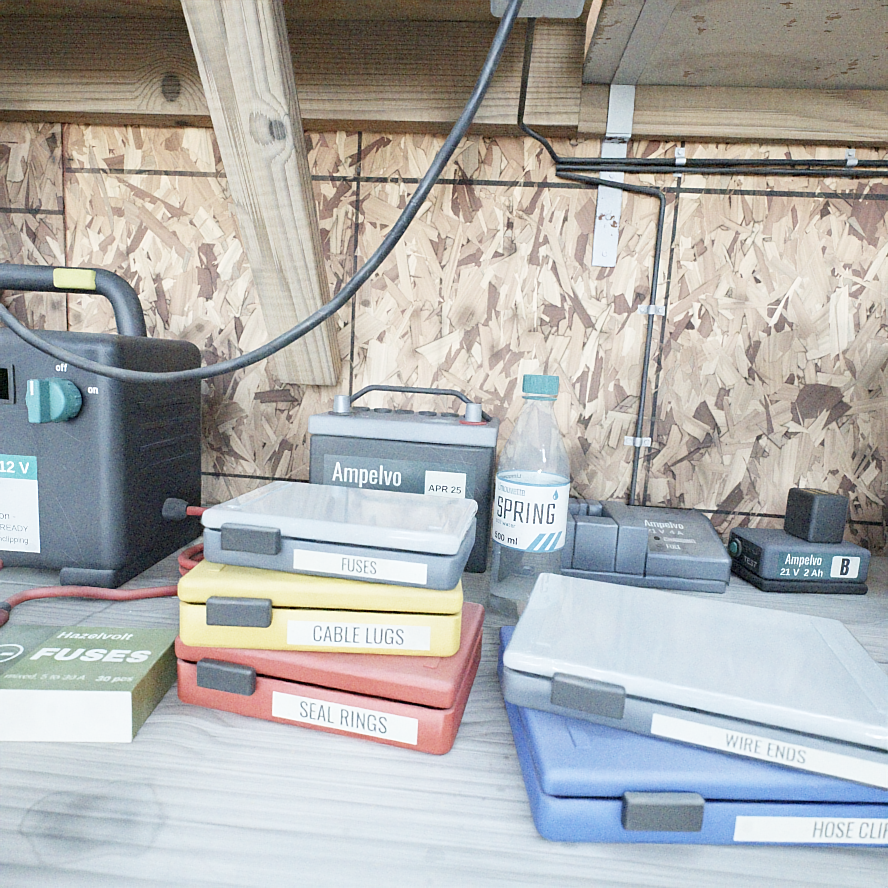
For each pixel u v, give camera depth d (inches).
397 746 12.55
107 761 11.67
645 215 28.24
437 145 28.59
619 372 29.31
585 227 28.53
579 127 27.17
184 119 28.43
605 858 10.03
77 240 30.68
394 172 28.92
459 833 10.39
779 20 21.49
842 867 10.14
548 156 28.24
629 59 24.43
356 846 9.98
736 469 29.47
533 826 10.65
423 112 26.93
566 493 19.17
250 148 21.20
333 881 9.29
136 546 20.44
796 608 21.79
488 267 29.16
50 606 18.34
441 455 22.92
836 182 27.36
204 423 31.43
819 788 10.31
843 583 23.49
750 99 26.43
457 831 10.43
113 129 29.77
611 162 27.68
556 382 19.00
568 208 28.48
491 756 12.49
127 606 18.66
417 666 12.75
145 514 20.89
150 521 21.26
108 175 30.10
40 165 30.33
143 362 20.15
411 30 26.51
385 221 29.27
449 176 28.74
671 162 27.45
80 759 11.68
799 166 27.40
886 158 27.06
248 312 30.44
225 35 18.76
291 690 12.92
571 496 30.33
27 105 28.37
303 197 22.40
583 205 28.41
